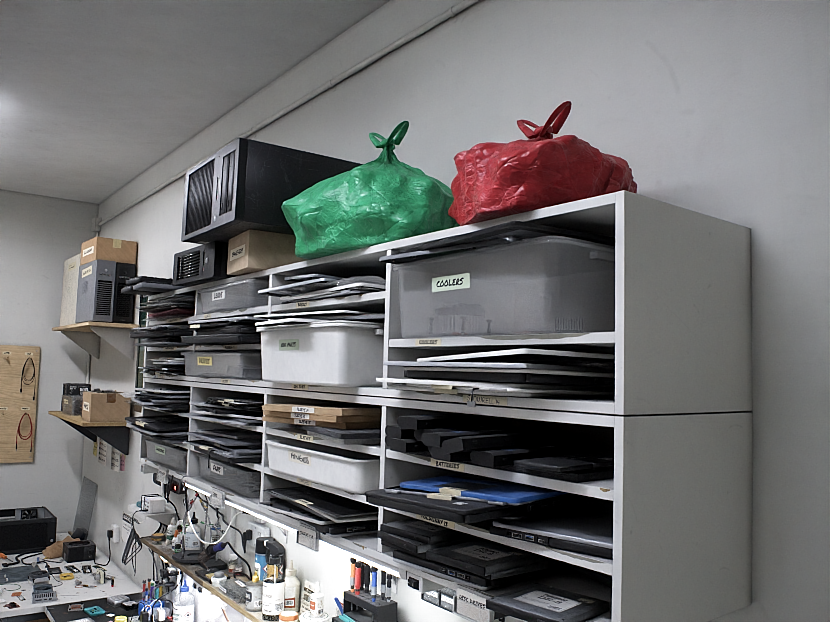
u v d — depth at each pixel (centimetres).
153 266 366.1
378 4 206.3
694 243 102.5
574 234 101.2
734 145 116.4
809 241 105.6
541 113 152.5
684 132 124.2
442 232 122.5
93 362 456.1
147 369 245.6
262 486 171.0
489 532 105.0
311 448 174.3
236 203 165.0
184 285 218.7
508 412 106.7
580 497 116.6
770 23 112.6
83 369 465.7
